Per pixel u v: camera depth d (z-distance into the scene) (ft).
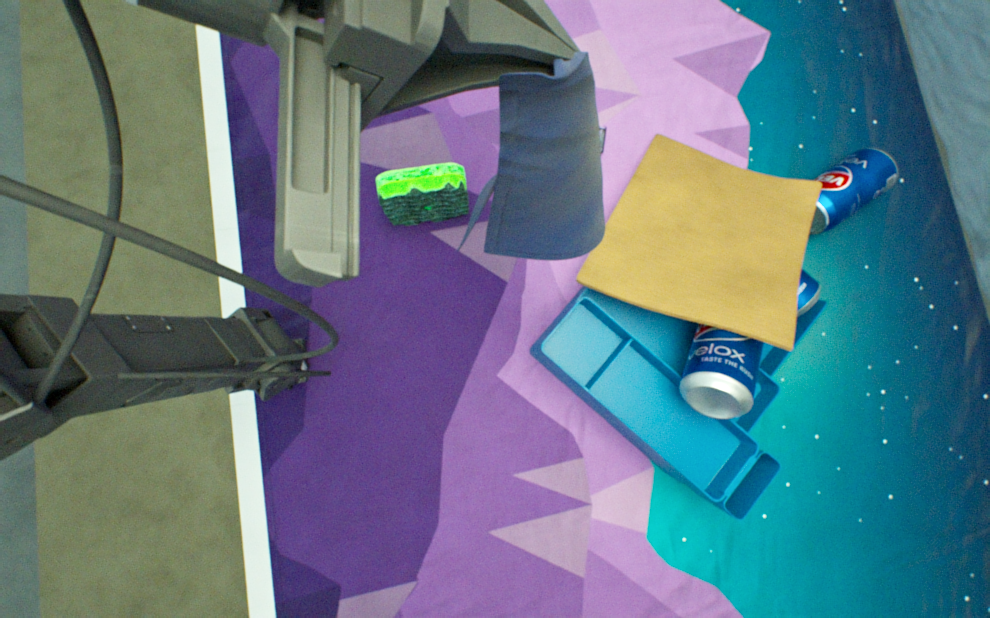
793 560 1.859
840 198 1.842
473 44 0.399
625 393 1.657
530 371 1.922
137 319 1.043
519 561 1.824
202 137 4.961
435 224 1.989
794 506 1.886
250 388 1.516
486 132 2.051
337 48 0.323
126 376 0.855
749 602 1.833
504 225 0.878
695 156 1.996
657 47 2.133
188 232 4.823
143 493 4.479
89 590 4.353
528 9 0.467
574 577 1.823
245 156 2.000
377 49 0.325
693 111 2.098
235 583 4.403
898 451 1.929
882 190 1.897
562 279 1.977
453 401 1.895
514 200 0.788
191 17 0.337
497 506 1.848
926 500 1.907
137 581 4.377
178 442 4.551
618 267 1.679
